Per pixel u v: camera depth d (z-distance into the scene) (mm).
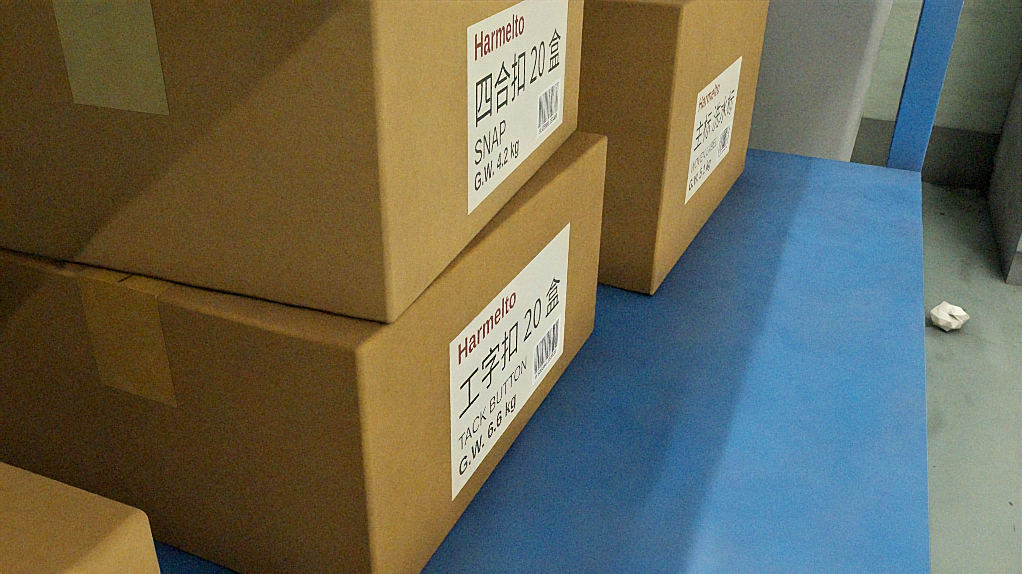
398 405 383
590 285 638
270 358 365
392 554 409
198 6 321
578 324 629
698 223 838
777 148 1338
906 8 1531
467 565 453
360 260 348
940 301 1204
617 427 564
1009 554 771
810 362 640
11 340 439
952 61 1538
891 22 1550
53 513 199
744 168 1027
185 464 422
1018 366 1055
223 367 380
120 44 340
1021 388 1011
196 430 407
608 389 603
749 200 933
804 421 574
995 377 1031
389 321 357
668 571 452
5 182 394
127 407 422
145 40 335
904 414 583
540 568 452
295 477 391
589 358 639
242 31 320
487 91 418
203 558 451
